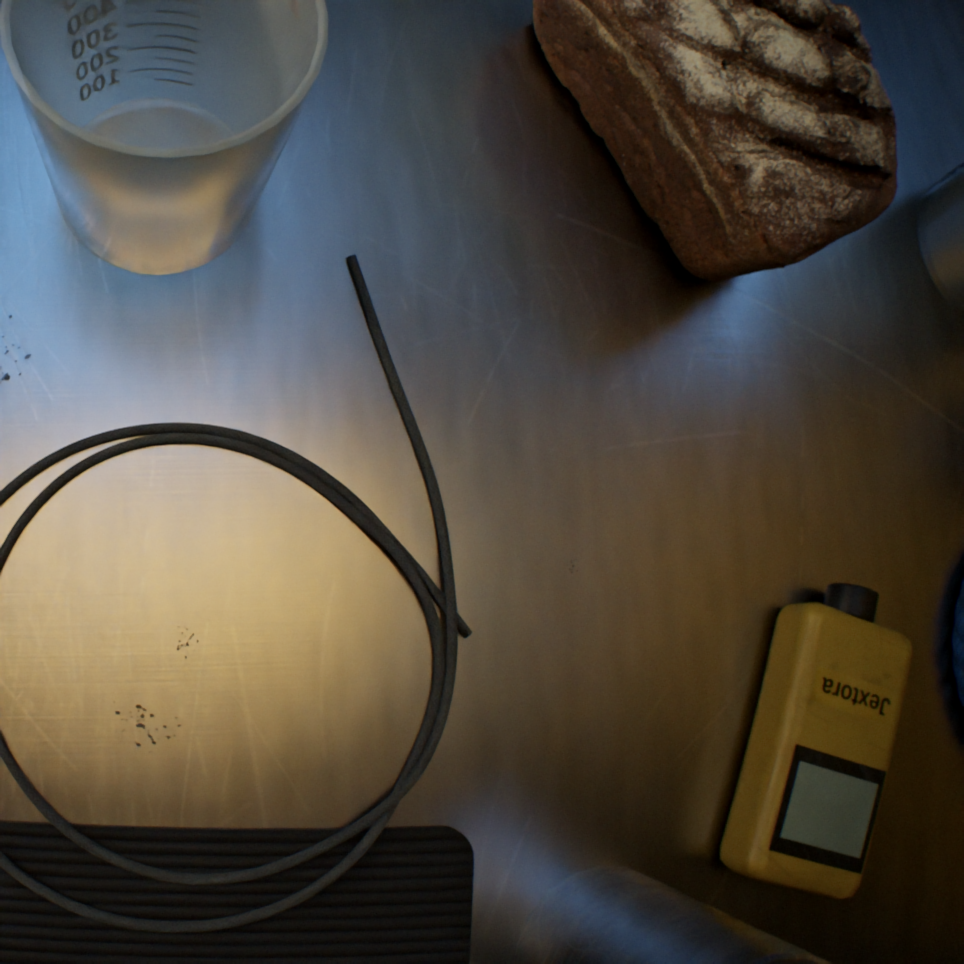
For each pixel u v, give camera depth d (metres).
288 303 0.366
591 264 0.370
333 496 0.347
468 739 0.333
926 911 0.314
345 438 0.356
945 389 0.360
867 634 0.312
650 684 0.336
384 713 0.335
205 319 0.365
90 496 0.352
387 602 0.344
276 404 0.358
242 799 0.330
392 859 0.321
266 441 0.351
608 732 0.333
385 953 0.314
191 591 0.345
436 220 0.374
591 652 0.339
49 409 0.358
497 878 0.323
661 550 0.347
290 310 0.366
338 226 0.373
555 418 0.357
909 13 0.401
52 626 0.342
